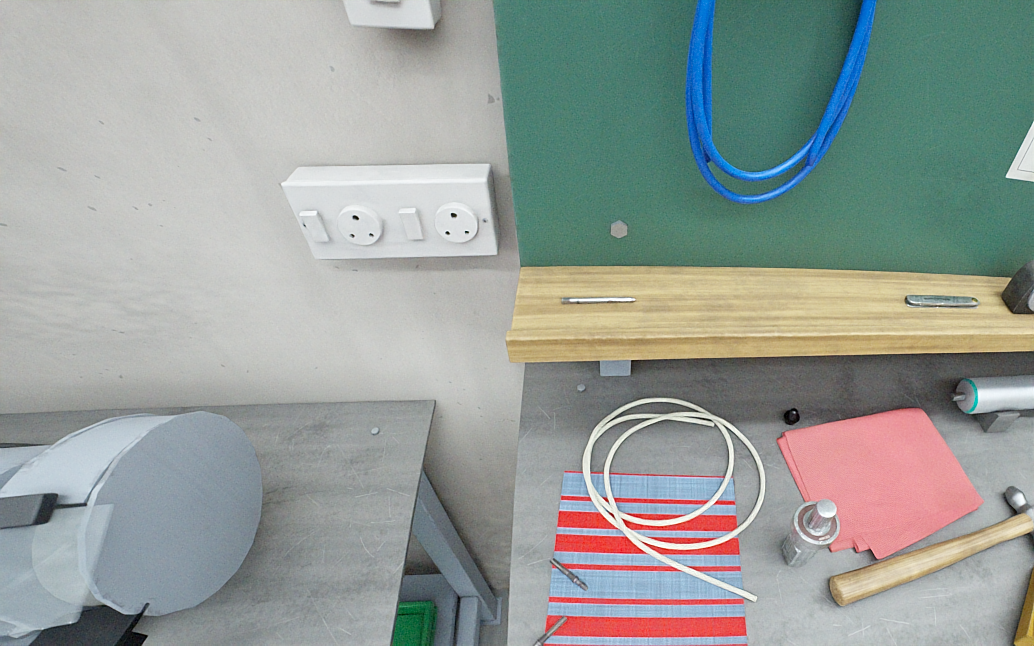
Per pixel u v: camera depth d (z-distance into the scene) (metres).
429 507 0.809
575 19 0.364
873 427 0.677
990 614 0.534
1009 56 0.429
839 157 0.488
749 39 0.395
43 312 0.521
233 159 0.436
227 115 0.409
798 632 0.501
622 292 0.516
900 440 0.675
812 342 0.496
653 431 0.645
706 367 0.729
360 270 0.551
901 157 0.497
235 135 0.422
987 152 0.504
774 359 0.758
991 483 0.658
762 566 0.546
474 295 0.607
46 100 0.389
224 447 0.471
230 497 0.477
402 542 0.578
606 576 0.513
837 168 0.497
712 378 0.717
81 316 0.529
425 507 0.791
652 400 0.671
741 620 0.501
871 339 0.507
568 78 0.396
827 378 0.747
